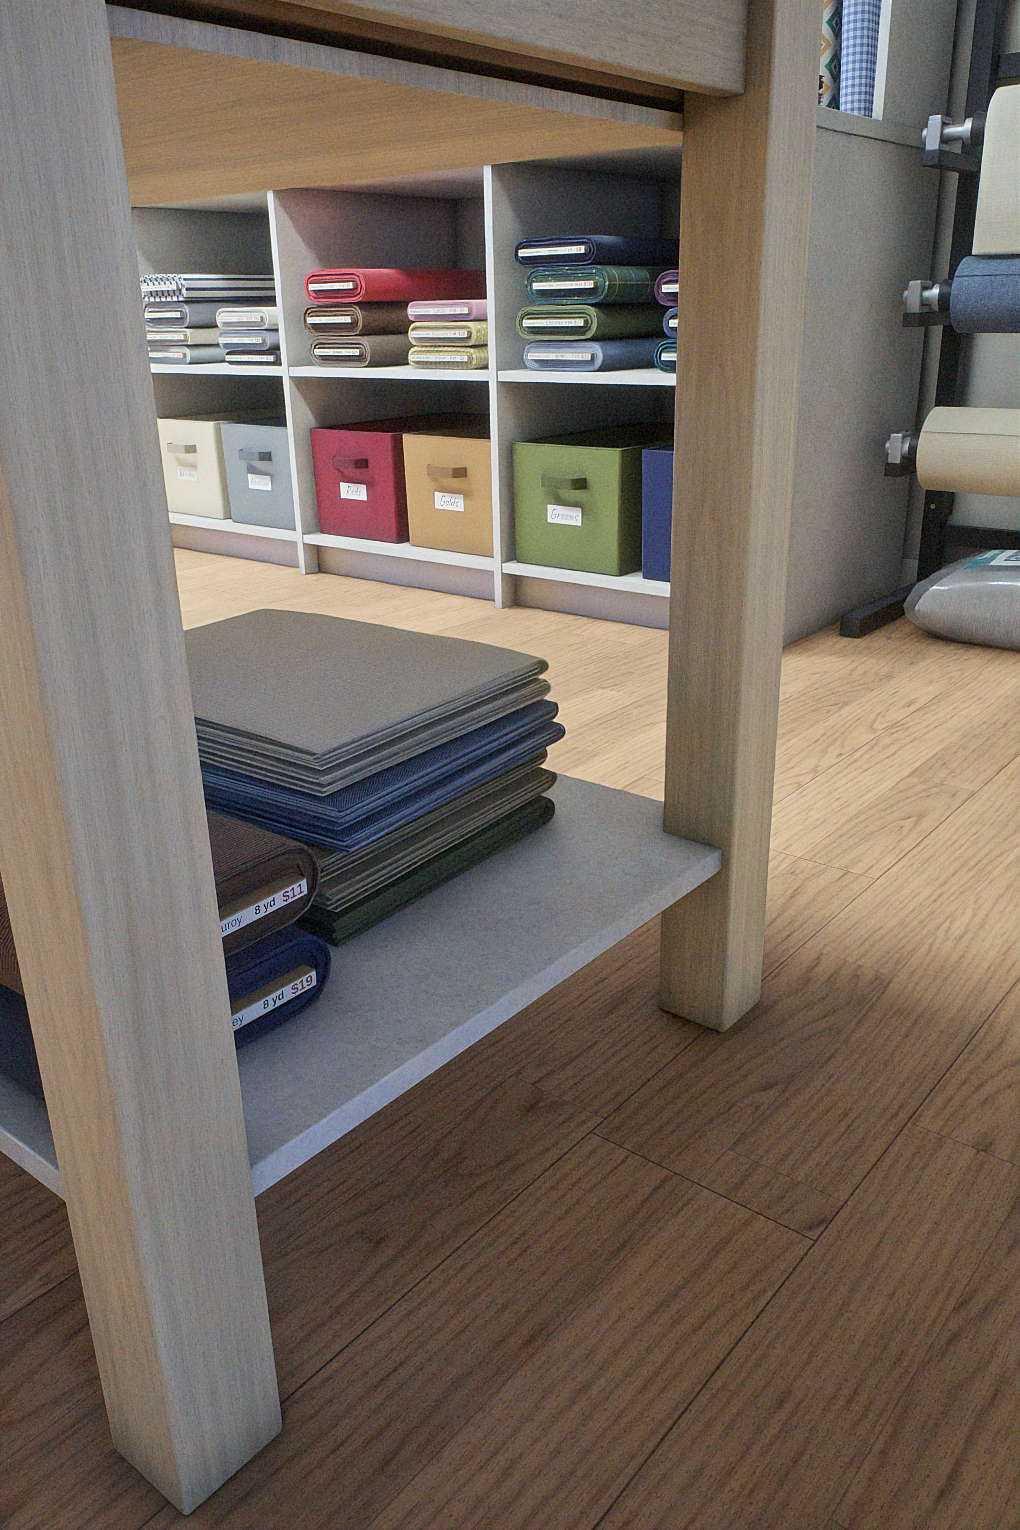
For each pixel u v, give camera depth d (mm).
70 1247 835
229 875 720
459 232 3087
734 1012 1068
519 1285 794
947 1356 733
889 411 2384
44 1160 651
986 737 1757
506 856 996
